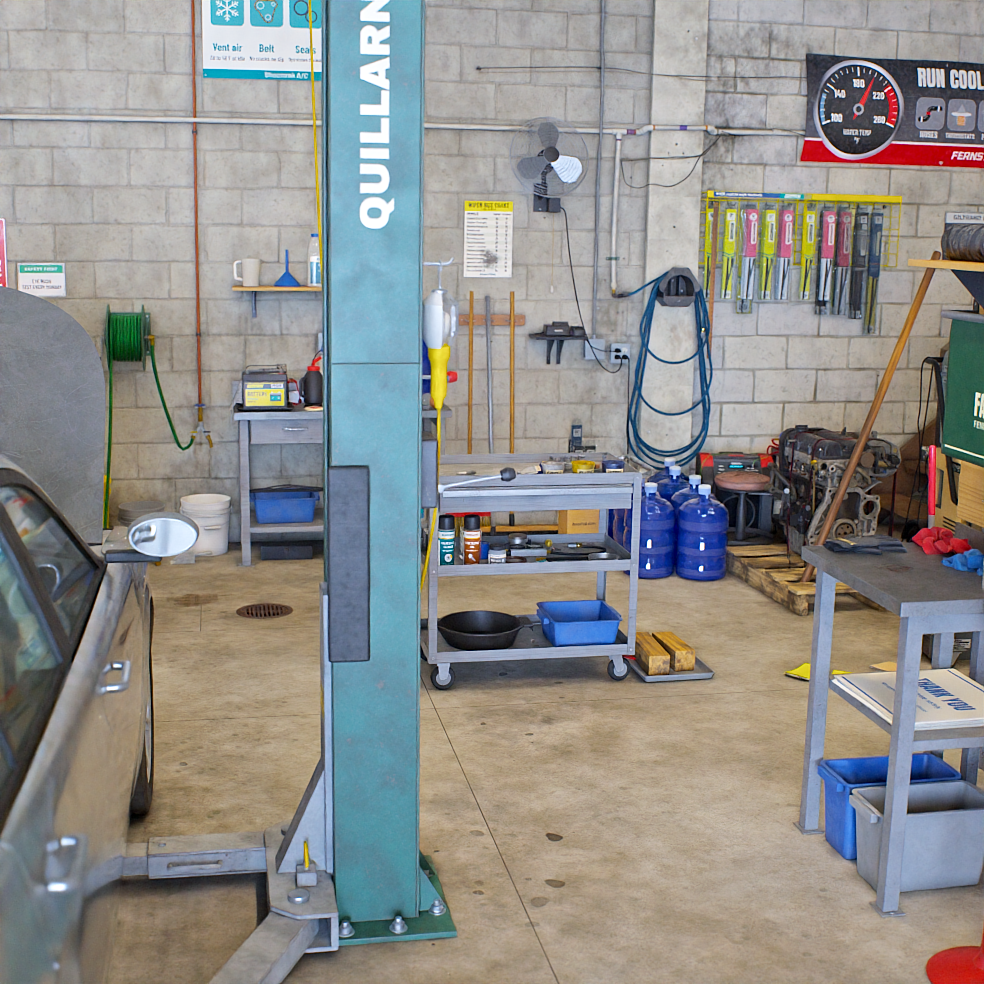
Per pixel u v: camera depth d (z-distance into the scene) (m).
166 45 7.368
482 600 6.843
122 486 7.788
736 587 7.163
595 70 7.834
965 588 3.698
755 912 3.767
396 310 3.354
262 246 7.675
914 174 8.323
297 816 3.716
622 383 8.231
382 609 3.495
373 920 3.663
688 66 7.885
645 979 3.423
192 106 7.457
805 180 8.199
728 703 5.426
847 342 8.454
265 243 7.675
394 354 3.374
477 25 7.660
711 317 8.163
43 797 2.071
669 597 6.953
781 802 4.496
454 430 8.092
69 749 2.338
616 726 5.161
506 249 7.935
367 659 3.479
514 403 8.132
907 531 7.670
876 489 8.622
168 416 7.570
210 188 7.563
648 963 3.498
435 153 7.755
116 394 7.682
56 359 4.307
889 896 3.757
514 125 7.808
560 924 3.690
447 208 7.830
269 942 3.351
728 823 4.333
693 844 4.182
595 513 7.770
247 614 6.536
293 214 7.674
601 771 4.734
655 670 5.719
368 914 3.654
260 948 3.322
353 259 3.310
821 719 4.211
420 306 3.363
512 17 7.688
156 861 3.811
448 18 7.623
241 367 7.785
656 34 7.814
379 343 3.361
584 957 3.524
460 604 6.766
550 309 8.060
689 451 8.347
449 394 8.043
